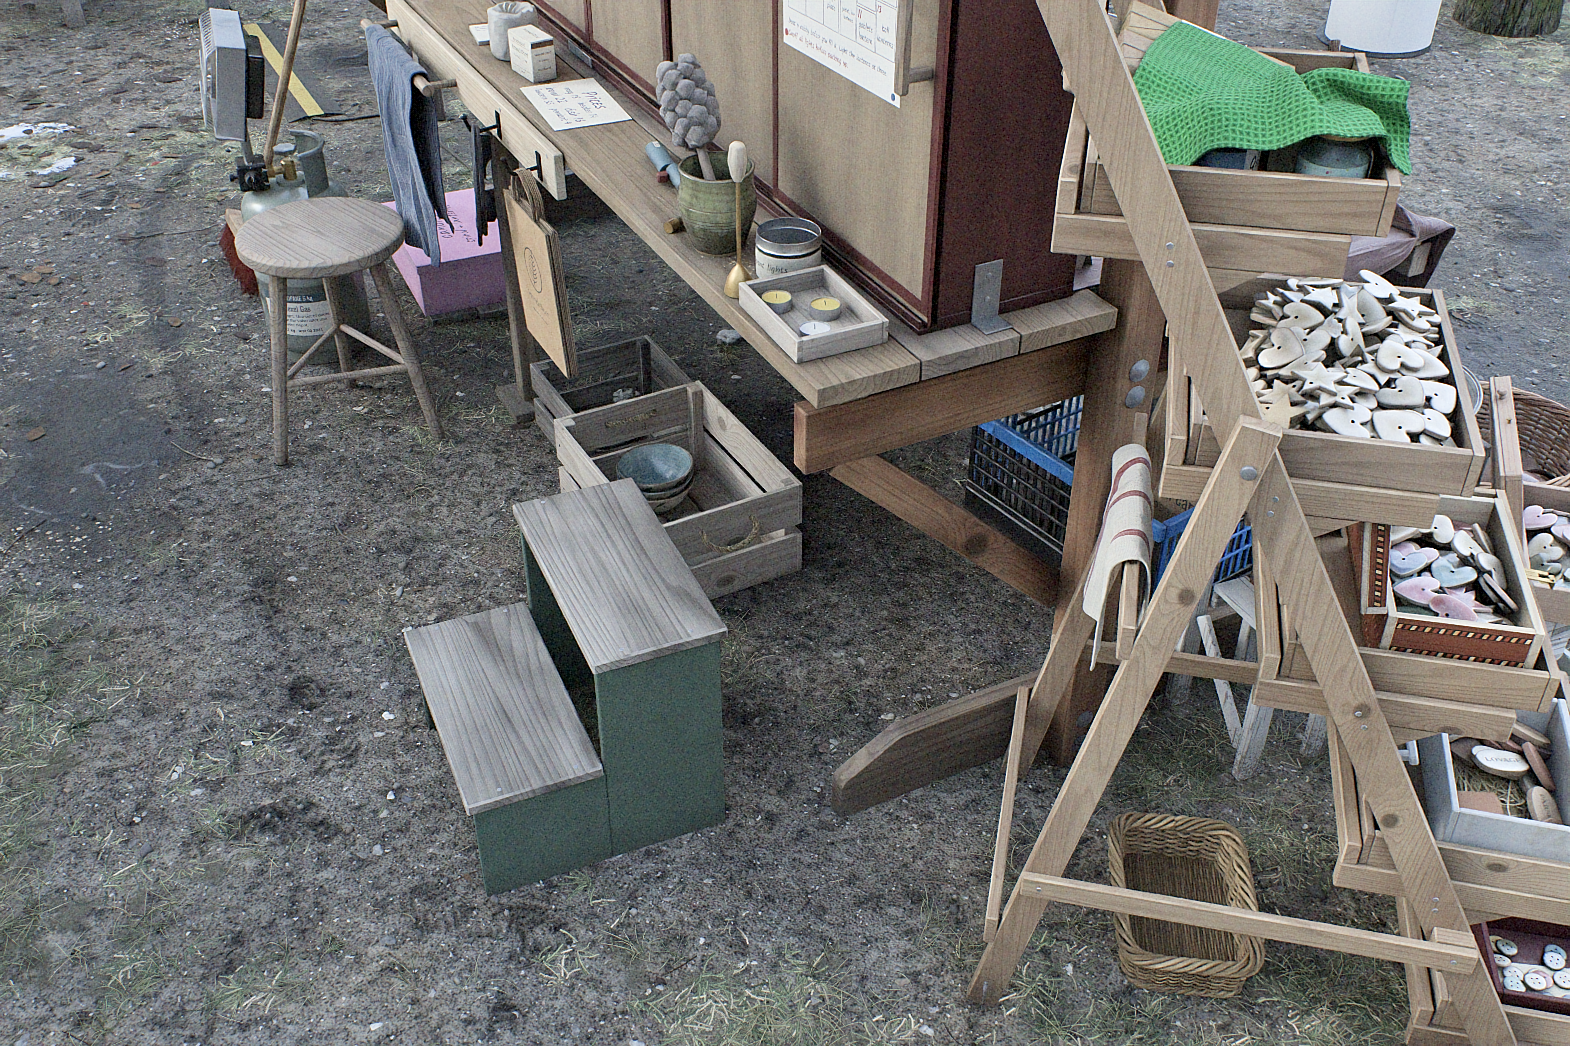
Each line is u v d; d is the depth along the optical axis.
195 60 5.131
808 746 2.460
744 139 2.250
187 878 2.237
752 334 1.907
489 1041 2.010
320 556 2.876
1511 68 5.076
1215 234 1.410
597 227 4.075
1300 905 2.199
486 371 3.446
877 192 1.904
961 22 1.674
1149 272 1.424
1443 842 1.776
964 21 1.675
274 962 2.114
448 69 2.793
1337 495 1.537
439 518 2.978
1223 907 1.835
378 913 2.183
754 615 2.734
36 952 2.131
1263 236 1.402
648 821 2.256
